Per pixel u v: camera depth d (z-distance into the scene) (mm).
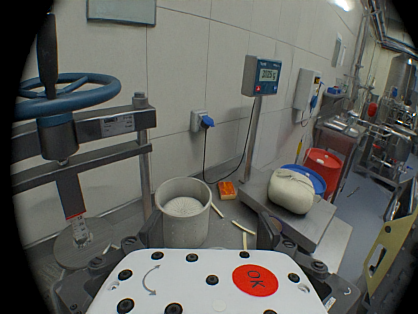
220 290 72
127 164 714
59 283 86
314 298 72
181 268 84
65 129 269
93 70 532
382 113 3904
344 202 2661
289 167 1671
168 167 865
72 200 316
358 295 90
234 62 959
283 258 98
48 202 538
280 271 86
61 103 194
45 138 253
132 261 89
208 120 828
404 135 2833
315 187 1468
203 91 873
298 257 121
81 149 575
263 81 824
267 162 1626
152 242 134
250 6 911
